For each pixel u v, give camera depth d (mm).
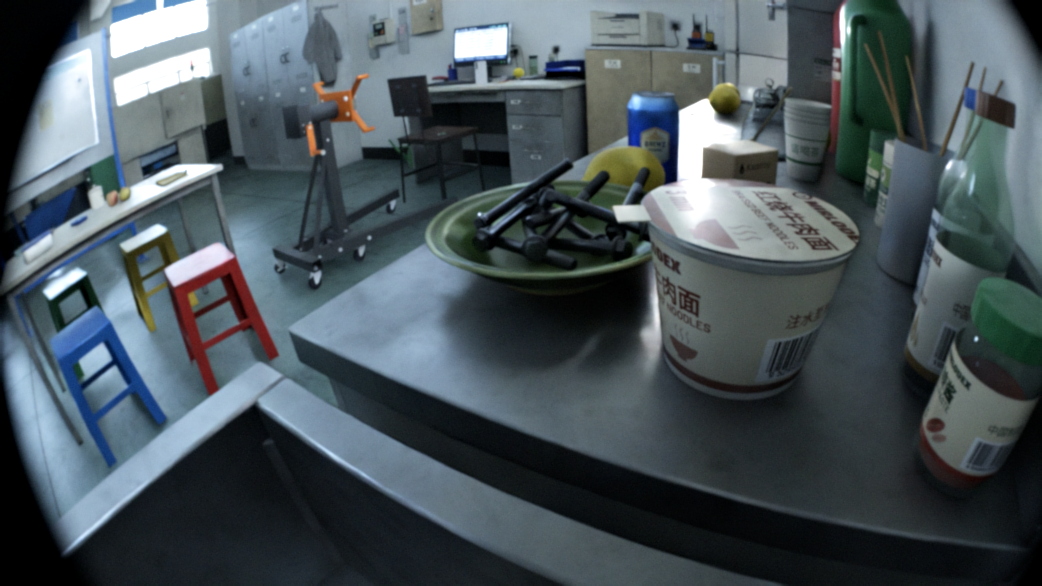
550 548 206
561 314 380
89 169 4063
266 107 4548
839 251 226
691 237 245
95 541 175
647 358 327
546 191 386
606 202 498
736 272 234
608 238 445
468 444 330
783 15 1676
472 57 3485
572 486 295
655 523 274
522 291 410
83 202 4721
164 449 248
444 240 413
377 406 373
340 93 2268
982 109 181
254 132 4863
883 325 337
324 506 321
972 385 170
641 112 576
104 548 181
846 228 253
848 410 263
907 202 367
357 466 251
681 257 253
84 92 2094
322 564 374
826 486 217
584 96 3098
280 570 329
